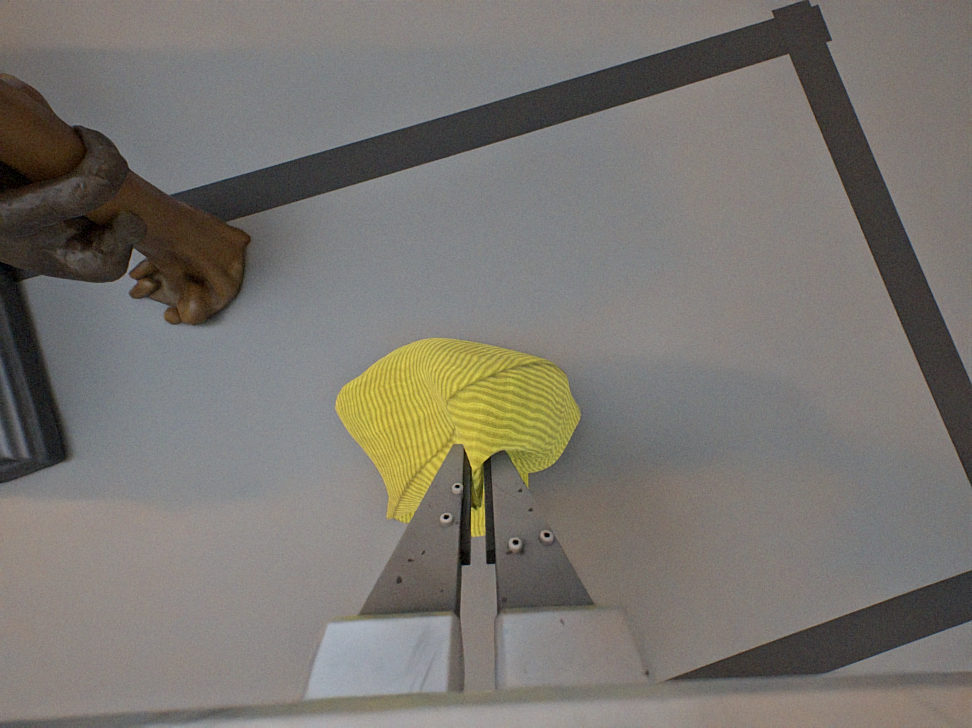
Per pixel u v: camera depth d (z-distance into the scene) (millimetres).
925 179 202
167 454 181
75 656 174
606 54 203
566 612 55
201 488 180
